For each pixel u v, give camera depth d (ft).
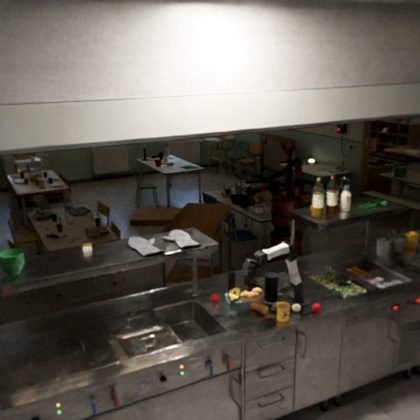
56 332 10.343
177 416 9.980
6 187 33.394
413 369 13.664
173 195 31.696
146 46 9.974
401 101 13.313
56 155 34.294
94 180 35.930
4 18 8.734
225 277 12.804
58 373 9.003
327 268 13.386
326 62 12.034
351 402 12.399
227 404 10.506
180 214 16.880
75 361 9.342
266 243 23.104
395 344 12.388
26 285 8.843
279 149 31.366
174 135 10.900
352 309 11.226
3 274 9.123
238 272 13.091
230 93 11.214
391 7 12.463
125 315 10.971
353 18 12.041
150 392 9.449
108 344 9.850
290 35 11.388
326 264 13.501
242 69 11.071
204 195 23.560
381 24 12.467
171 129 10.568
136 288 18.772
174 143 37.570
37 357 9.499
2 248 23.146
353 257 13.943
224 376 10.260
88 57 9.532
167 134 10.557
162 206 29.332
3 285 8.672
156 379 9.431
